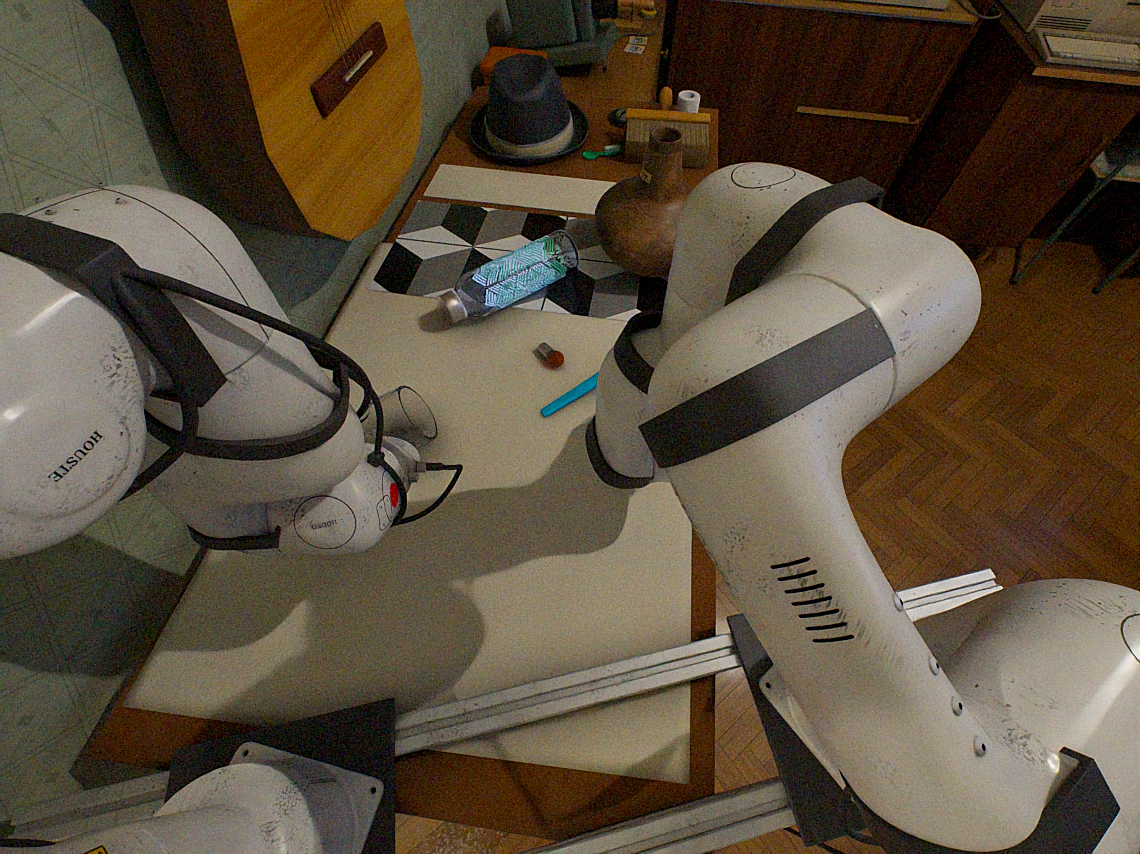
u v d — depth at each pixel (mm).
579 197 899
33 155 370
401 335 706
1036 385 1724
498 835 1019
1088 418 1652
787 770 409
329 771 391
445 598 511
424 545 540
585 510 569
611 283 776
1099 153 1621
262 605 501
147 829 248
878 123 1972
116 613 481
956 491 1487
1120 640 207
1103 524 1442
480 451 607
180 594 505
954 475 1517
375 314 727
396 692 463
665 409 193
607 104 1097
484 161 957
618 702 464
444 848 1005
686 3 1724
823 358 178
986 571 513
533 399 652
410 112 678
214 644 480
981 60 1689
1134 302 1977
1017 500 1477
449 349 694
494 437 618
